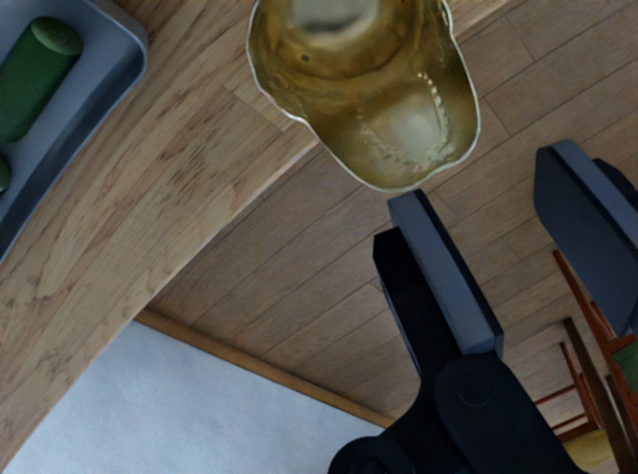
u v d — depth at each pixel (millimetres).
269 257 1442
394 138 170
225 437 1556
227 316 1632
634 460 1533
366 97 176
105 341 373
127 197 268
